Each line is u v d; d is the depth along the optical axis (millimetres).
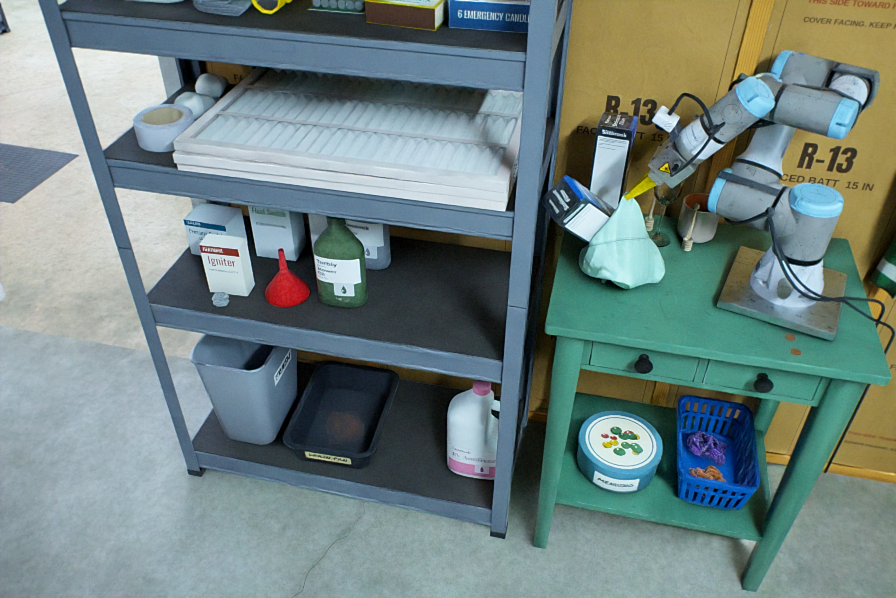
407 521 1958
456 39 1193
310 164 1361
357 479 1938
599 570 1851
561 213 1370
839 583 1827
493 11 1205
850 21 1395
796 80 1375
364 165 1335
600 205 1406
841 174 1573
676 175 1289
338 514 1974
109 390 2319
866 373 1315
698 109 1560
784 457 2089
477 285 1751
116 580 1825
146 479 2058
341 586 1815
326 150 1394
